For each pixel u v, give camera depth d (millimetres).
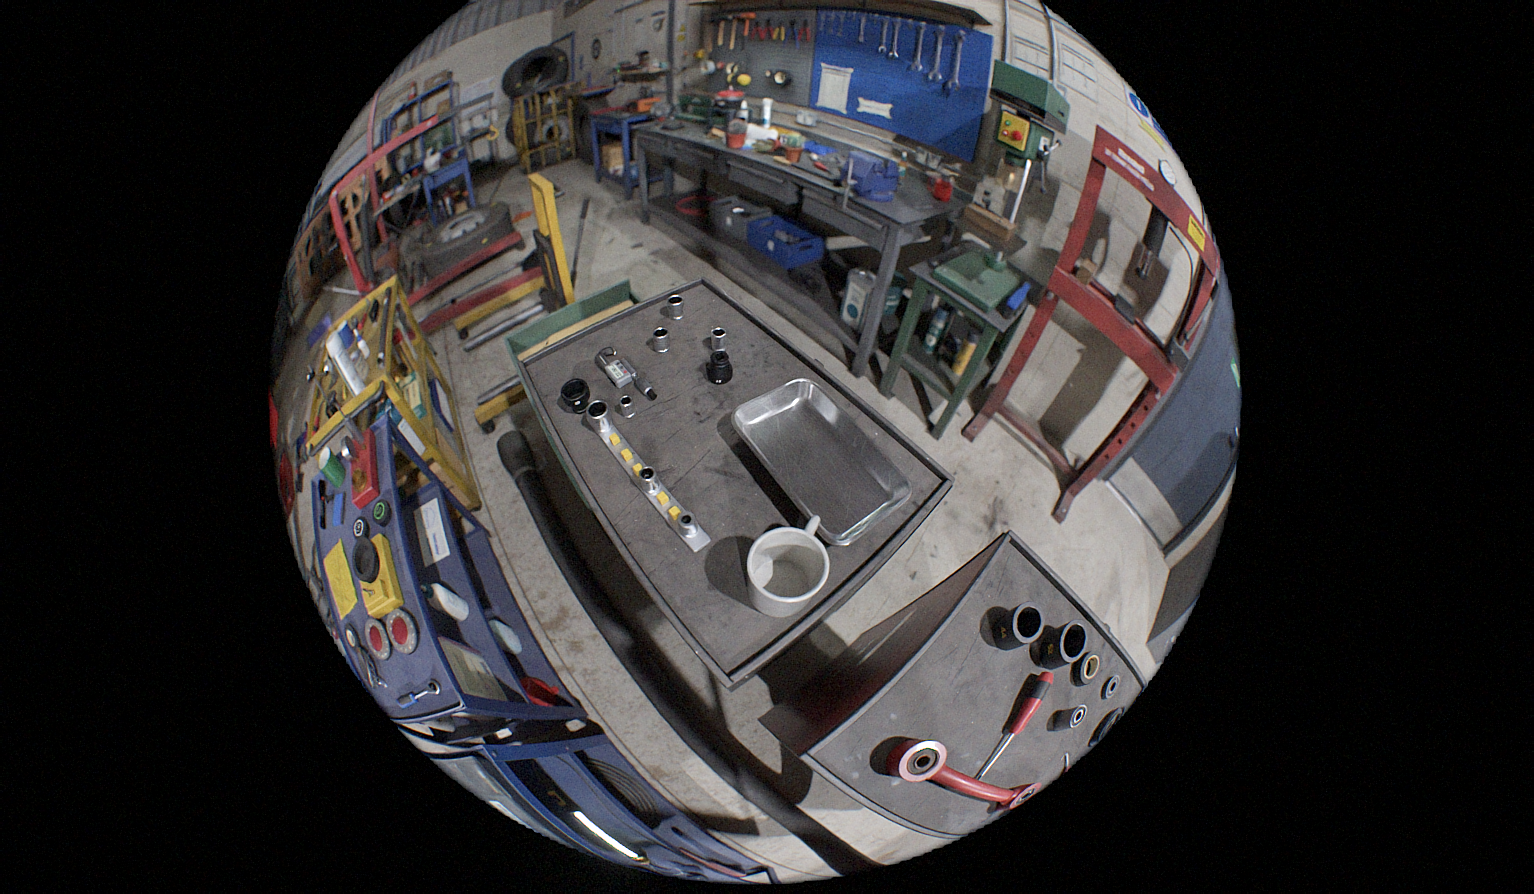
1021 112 899
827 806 787
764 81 2242
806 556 445
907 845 524
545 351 702
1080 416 1711
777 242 2400
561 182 4180
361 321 1002
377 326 1011
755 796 776
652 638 1238
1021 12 707
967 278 1449
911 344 1899
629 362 704
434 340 2209
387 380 826
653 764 897
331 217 2687
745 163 1957
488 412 1668
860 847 584
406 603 492
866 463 574
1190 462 1077
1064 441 1856
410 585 522
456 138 4617
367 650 354
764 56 2093
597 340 740
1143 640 940
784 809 727
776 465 571
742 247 2618
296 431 1471
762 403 616
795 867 509
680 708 1001
